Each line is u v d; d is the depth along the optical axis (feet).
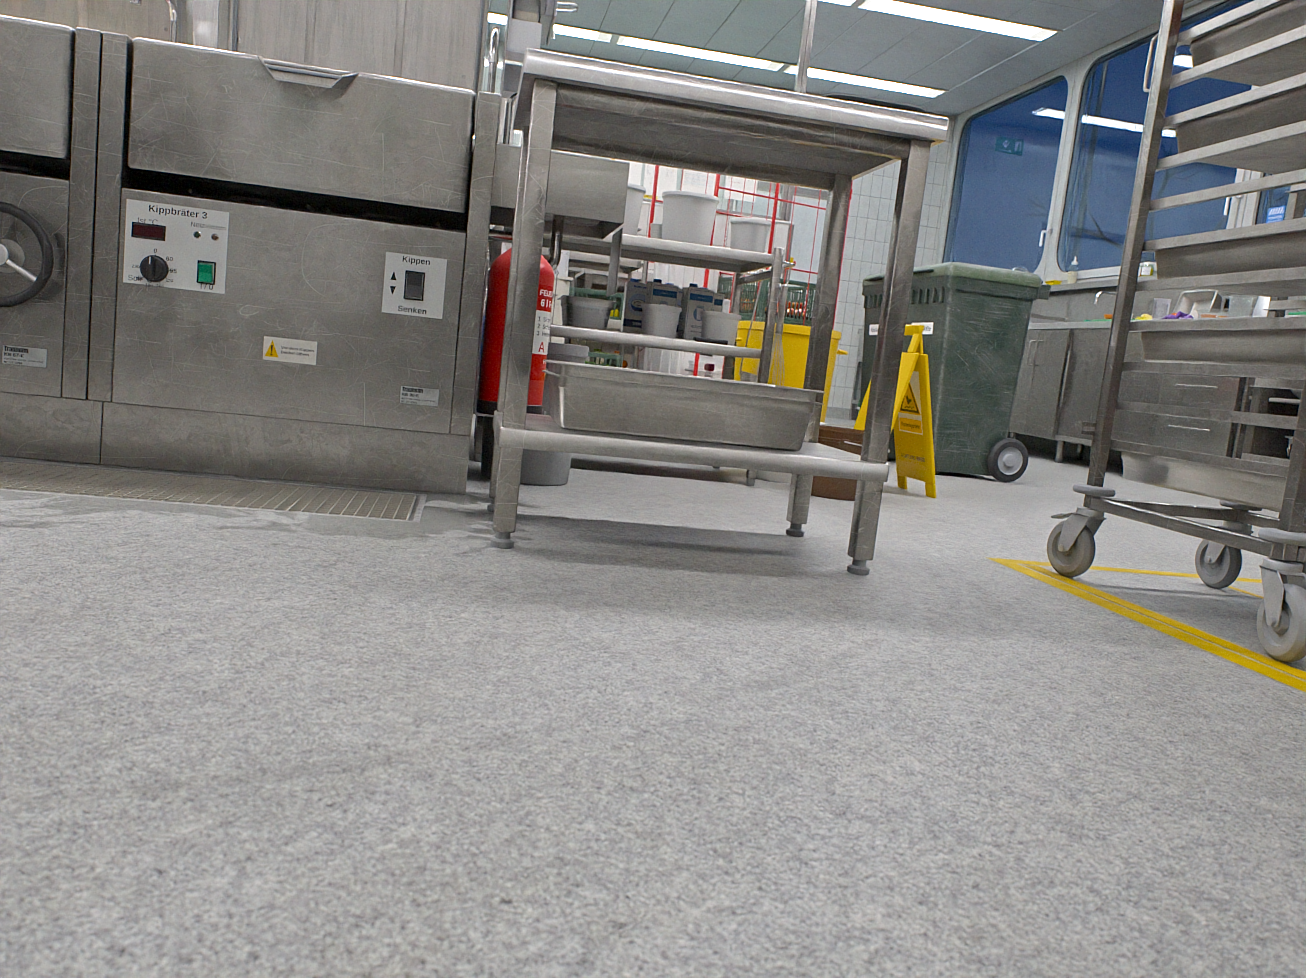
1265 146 6.270
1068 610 6.107
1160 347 6.754
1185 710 4.279
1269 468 5.668
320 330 7.299
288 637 3.911
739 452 6.215
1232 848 2.938
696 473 11.520
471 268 7.421
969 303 14.557
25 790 2.488
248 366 7.248
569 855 2.462
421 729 3.145
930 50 26.624
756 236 10.657
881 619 5.322
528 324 5.905
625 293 11.661
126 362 7.105
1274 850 2.958
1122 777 3.409
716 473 11.764
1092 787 3.288
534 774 2.906
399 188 7.259
